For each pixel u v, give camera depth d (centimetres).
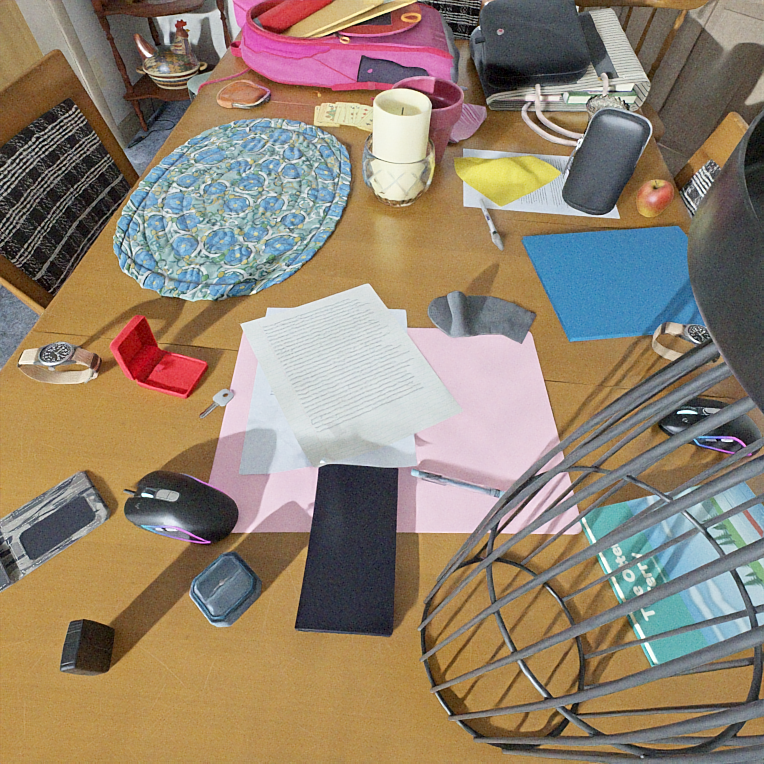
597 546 16.2
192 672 45.4
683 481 59.0
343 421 61.5
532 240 84.5
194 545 52.0
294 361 67.0
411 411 62.9
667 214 92.0
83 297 72.9
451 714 43.9
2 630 47.0
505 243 85.1
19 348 66.8
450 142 105.0
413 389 65.0
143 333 63.0
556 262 81.2
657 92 203.3
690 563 51.5
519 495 23.4
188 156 96.4
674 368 15.7
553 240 84.7
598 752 30.9
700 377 13.6
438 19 126.9
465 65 128.6
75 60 197.9
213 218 84.9
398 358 68.1
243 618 48.1
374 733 43.2
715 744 22.5
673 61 194.0
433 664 46.4
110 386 63.7
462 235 86.0
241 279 76.1
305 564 49.6
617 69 113.6
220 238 81.7
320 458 56.5
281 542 52.5
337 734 43.1
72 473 56.4
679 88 197.2
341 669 45.9
